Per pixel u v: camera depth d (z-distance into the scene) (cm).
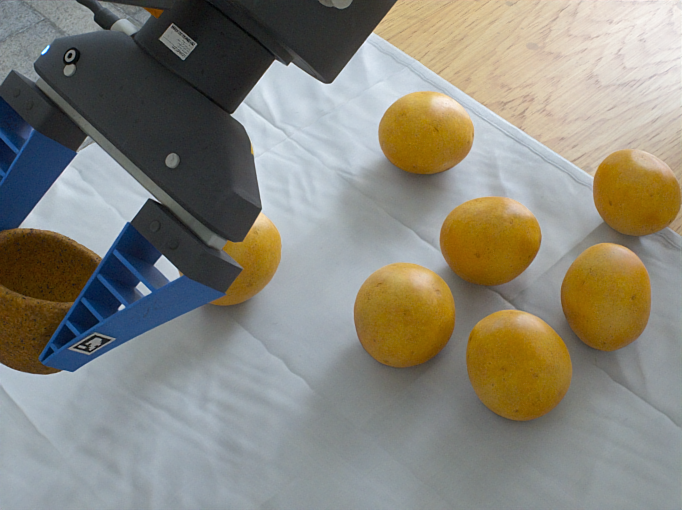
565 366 54.5
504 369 53.5
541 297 62.6
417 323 55.7
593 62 78.2
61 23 204.6
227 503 53.0
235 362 59.0
